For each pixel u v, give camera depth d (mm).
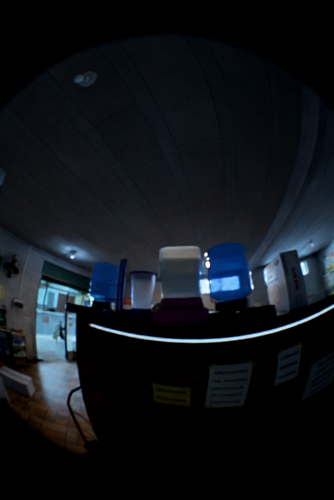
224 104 399
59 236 1849
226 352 441
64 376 1341
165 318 585
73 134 532
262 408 185
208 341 488
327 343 180
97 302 899
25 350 1060
